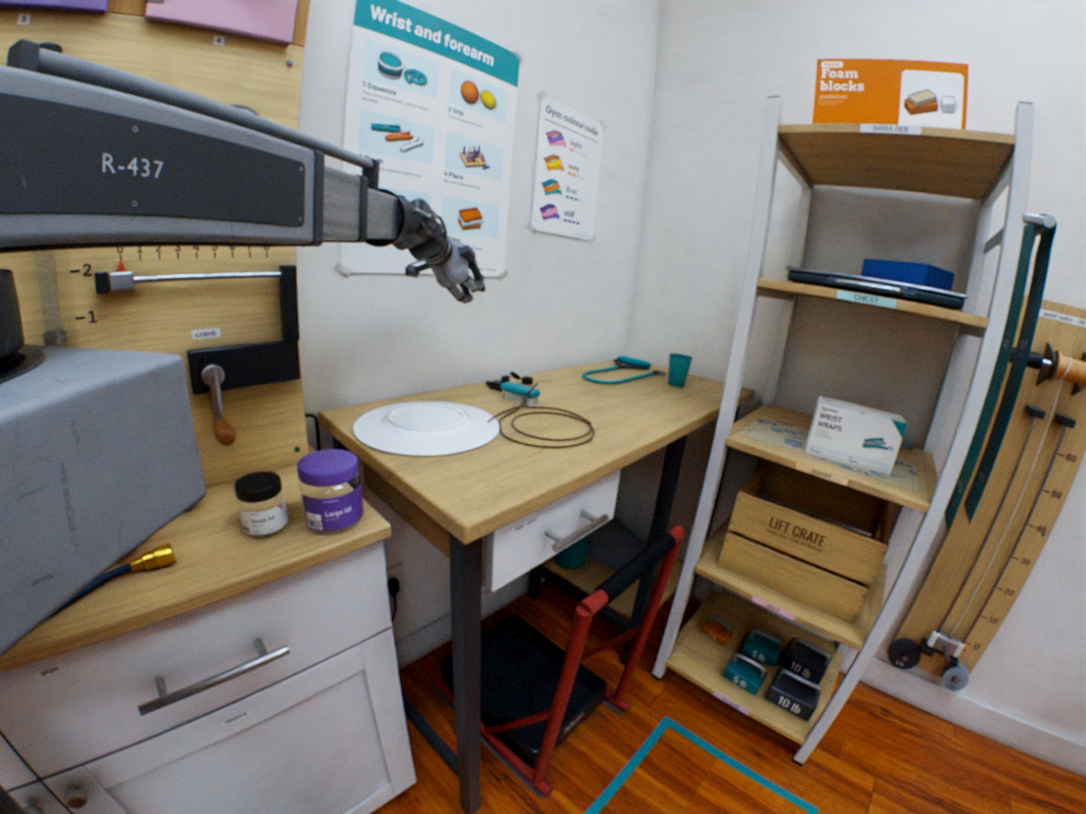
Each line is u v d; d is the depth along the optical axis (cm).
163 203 22.6
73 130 15.4
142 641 36.1
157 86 22.2
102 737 32.7
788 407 125.8
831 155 81.1
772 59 106.9
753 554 100.3
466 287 89.8
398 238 58.6
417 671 117.3
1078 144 60.3
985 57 69.5
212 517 52.3
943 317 62.4
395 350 93.1
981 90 72.9
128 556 41.5
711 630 125.9
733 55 114.2
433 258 73.4
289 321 60.6
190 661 40.6
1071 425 68.3
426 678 115.4
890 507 108.4
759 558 99.4
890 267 80.6
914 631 102.8
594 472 69.0
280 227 34.3
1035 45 60.0
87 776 31.0
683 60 125.3
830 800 80.6
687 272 141.0
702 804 83.7
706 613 136.8
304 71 62.3
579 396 106.7
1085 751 64.9
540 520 63.8
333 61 65.1
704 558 109.5
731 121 120.2
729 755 96.2
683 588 110.0
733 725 105.1
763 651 115.4
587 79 111.4
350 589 56.2
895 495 72.2
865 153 74.6
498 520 54.4
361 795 68.1
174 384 19.8
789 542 93.9
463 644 61.1
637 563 75.9
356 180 45.2
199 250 50.5
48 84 13.2
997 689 87.2
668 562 91.2
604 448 76.5
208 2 38.9
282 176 33.0
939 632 97.6
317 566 51.5
